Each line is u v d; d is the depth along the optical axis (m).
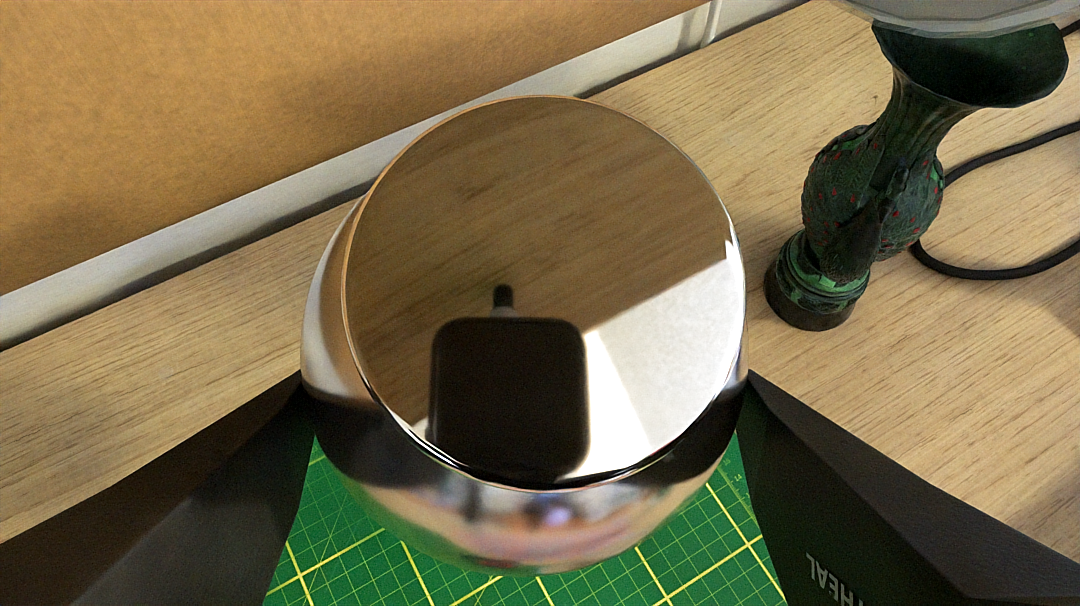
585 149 0.078
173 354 0.439
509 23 0.118
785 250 0.443
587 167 0.077
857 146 0.355
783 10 0.625
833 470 0.094
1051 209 0.503
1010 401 0.437
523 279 0.074
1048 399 0.438
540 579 0.382
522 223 0.076
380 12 0.103
